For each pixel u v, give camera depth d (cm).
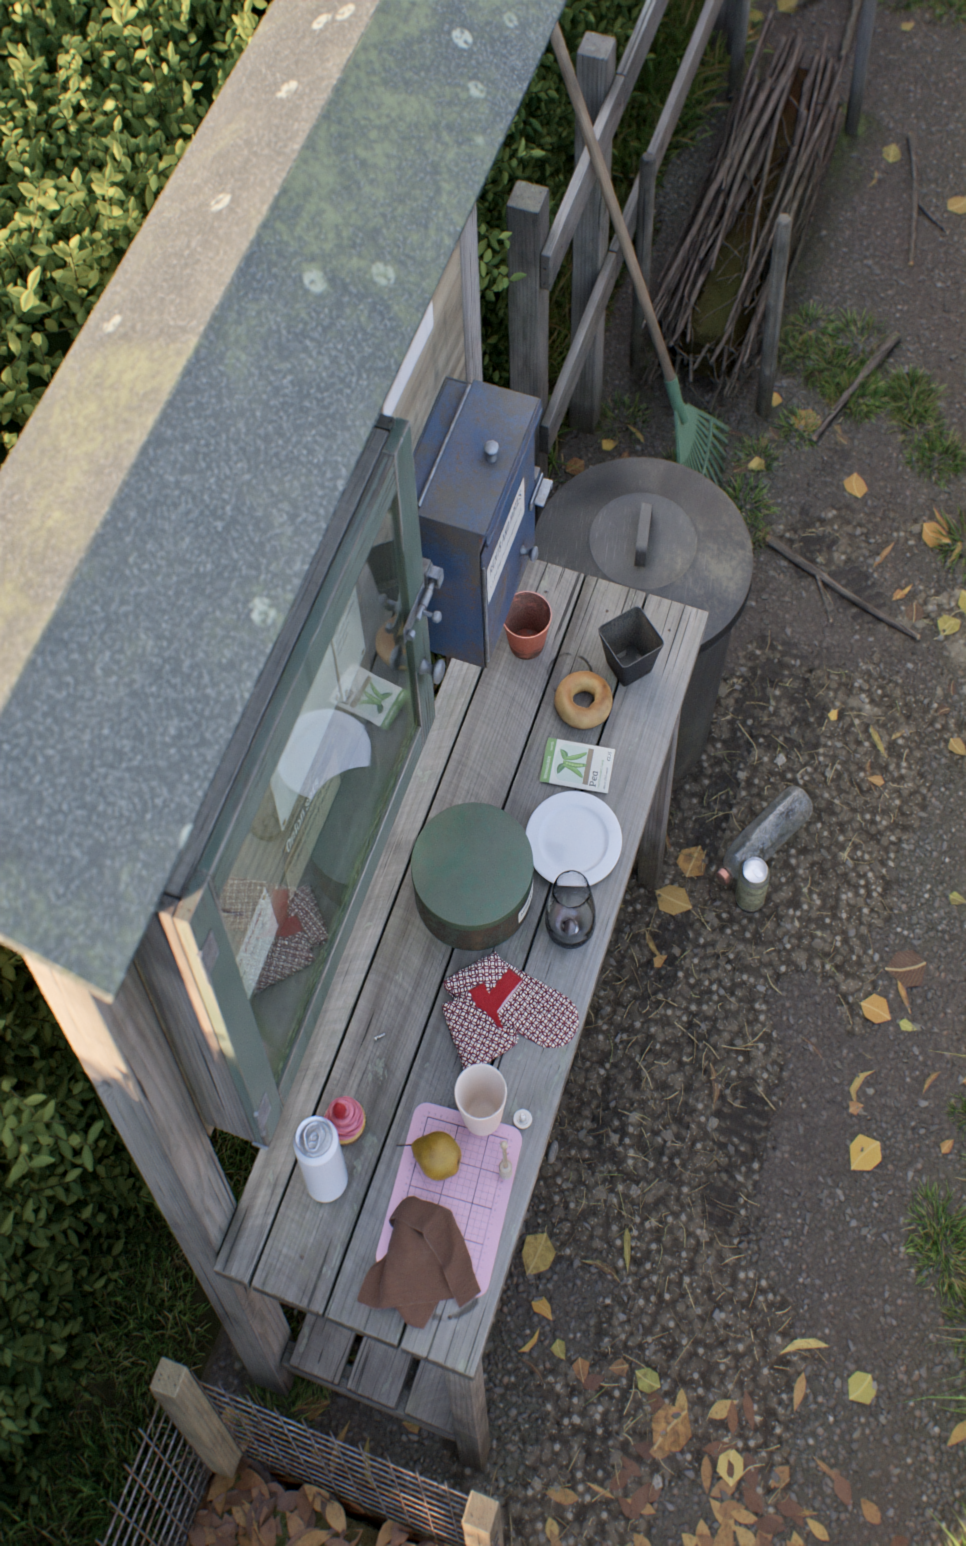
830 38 500.3
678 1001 352.3
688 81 423.0
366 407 176.0
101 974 145.2
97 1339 318.6
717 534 338.6
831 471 420.3
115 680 154.9
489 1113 253.9
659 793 335.3
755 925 360.4
